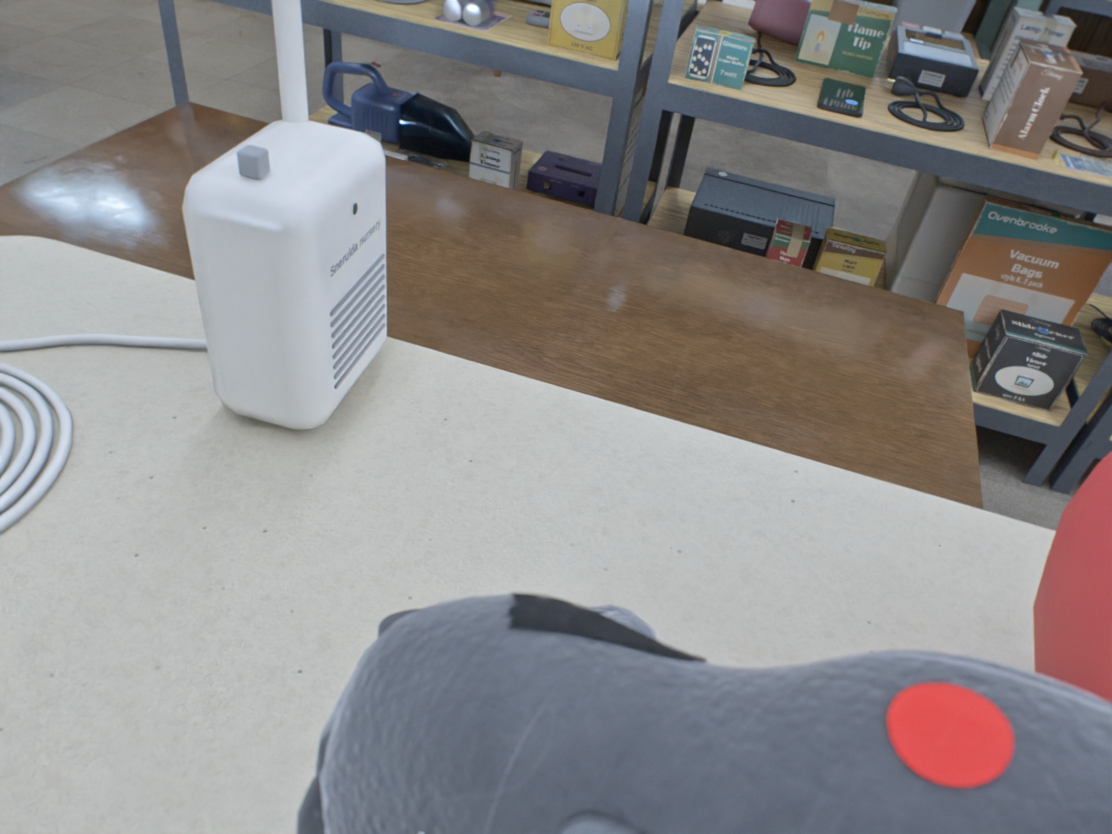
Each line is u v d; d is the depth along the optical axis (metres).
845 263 1.661
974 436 0.914
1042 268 1.486
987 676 0.072
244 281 0.296
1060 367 1.462
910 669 0.074
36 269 0.408
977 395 1.529
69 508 0.300
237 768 0.238
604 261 1.099
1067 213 1.523
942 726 0.067
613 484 0.347
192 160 1.160
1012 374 1.494
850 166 2.699
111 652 0.260
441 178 1.222
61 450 0.315
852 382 0.962
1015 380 1.499
